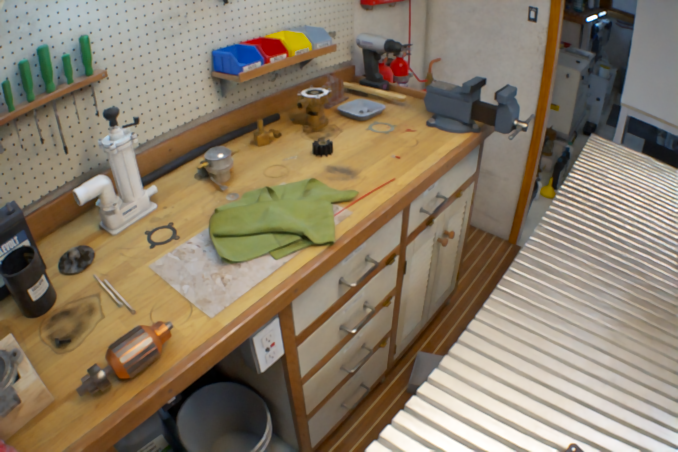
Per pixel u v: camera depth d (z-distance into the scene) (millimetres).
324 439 1353
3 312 713
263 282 811
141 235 927
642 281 774
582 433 520
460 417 572
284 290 796
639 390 562
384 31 1784
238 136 1307
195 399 1193
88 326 707
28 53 720
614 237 887
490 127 1397
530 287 772
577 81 2756
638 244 864
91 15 808
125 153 890
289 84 1474
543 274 806
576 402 575
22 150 799
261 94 1391
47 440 507
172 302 766
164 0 948
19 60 708
